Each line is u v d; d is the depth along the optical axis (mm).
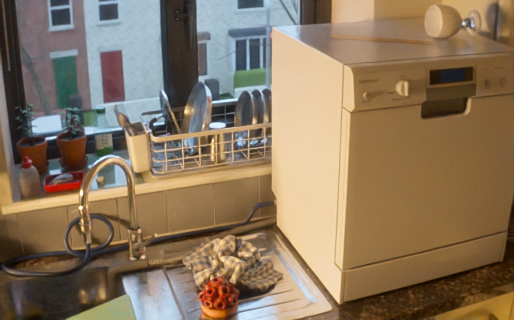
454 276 1734
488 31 1830
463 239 1693
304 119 1687
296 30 1786
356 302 1636
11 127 1996
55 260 1826
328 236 1629
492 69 1522
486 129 1591
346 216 1528
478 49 1595
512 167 1669
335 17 2225
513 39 1784
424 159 1552
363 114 1447
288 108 1787
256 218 2063
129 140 1899
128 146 1966
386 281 1645
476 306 1708
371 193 1530
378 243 1591
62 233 1854
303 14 2233
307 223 1757
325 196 1617
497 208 1701
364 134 1466
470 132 1575
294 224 1856
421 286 1695
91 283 1802
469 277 1726
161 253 1870
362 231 1560
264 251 1888
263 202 1997
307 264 1811
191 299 1658
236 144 2176
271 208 2071
